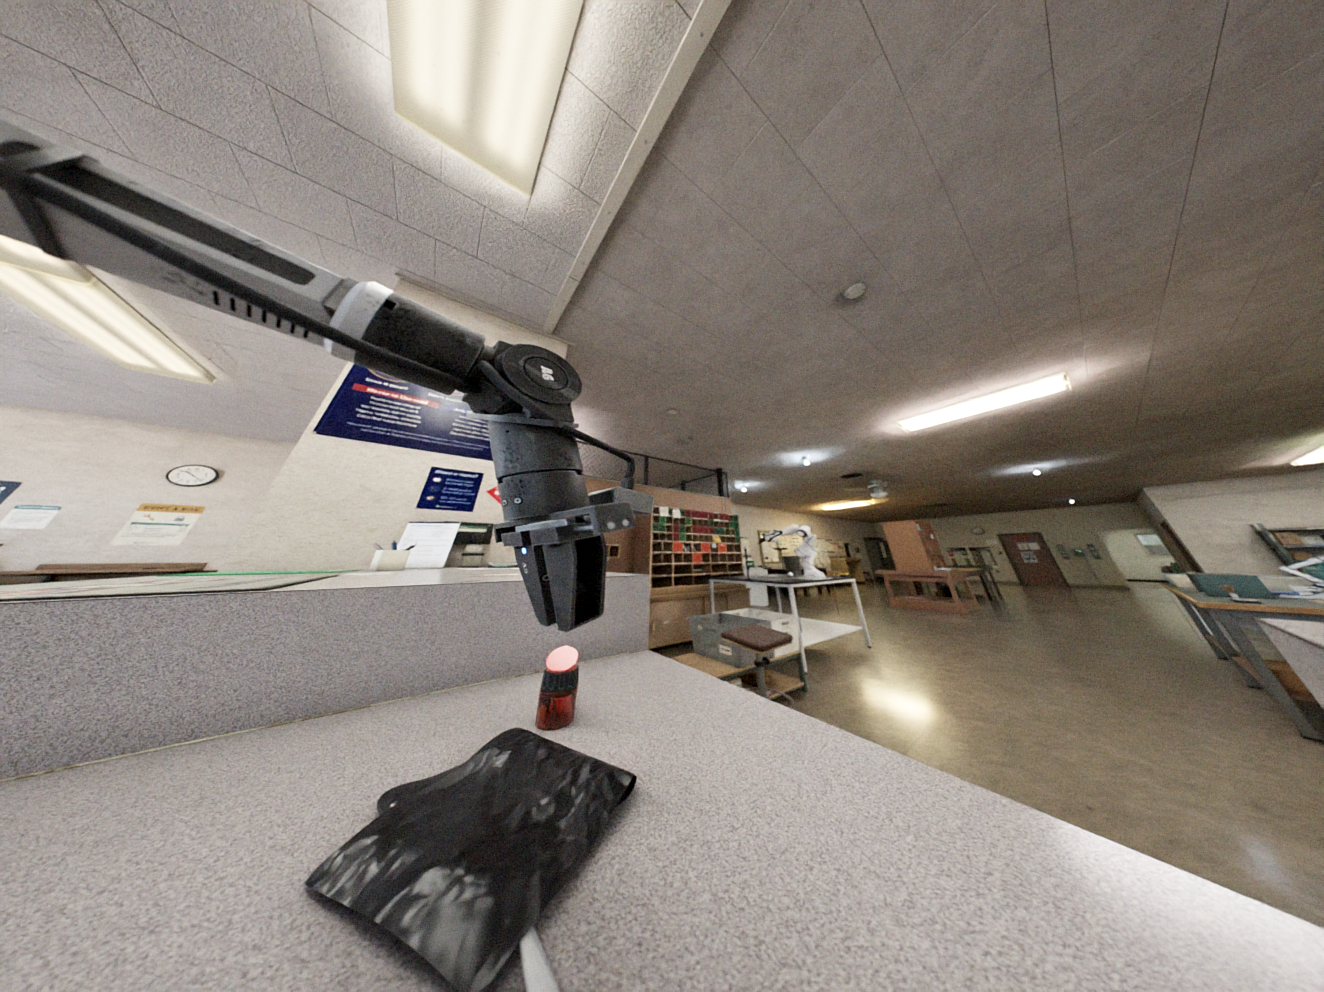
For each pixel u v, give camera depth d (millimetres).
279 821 212
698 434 3763
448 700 392
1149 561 10462
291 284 138
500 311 1874
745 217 1364
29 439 2933
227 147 1123
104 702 287
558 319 1923
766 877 173
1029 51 920
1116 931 147
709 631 2078
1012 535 10382
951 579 5045
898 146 1131
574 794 218
